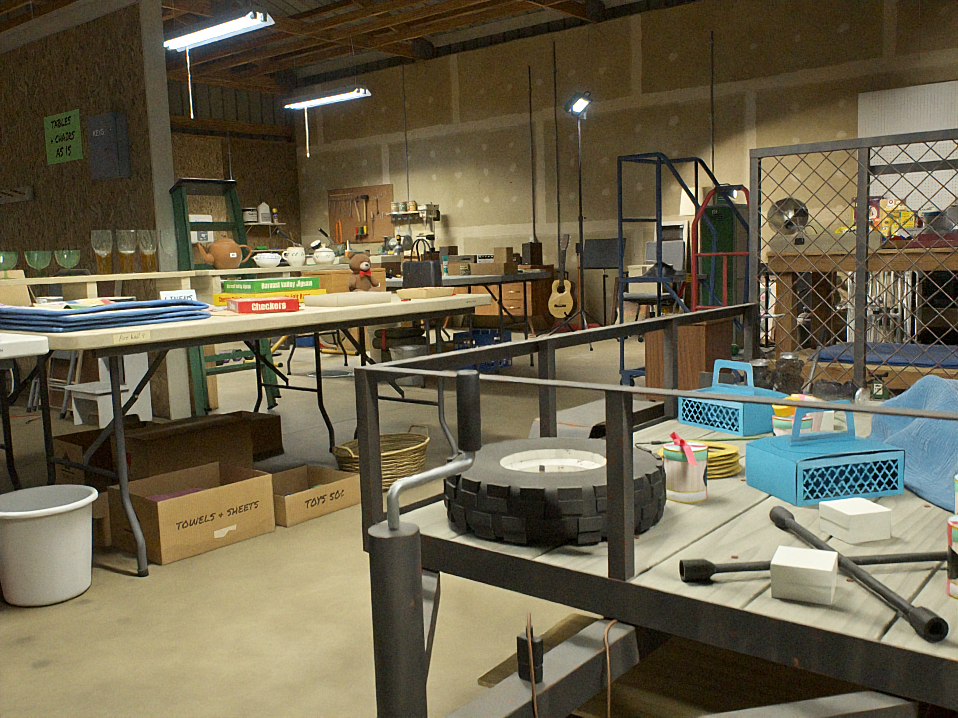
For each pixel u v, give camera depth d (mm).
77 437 3895
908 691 1090
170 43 6984
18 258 6274
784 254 4788
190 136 11160
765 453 1805
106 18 5209
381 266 6738
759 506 1728
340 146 11879
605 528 1530
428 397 5745
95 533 2935
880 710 1080
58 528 2435
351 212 11856
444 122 10701
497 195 10325
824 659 1152
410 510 1786
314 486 3369
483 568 1507
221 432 3743
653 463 1655
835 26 7791
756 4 8201
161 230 5131
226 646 2163
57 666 2087
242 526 2958
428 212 10603
